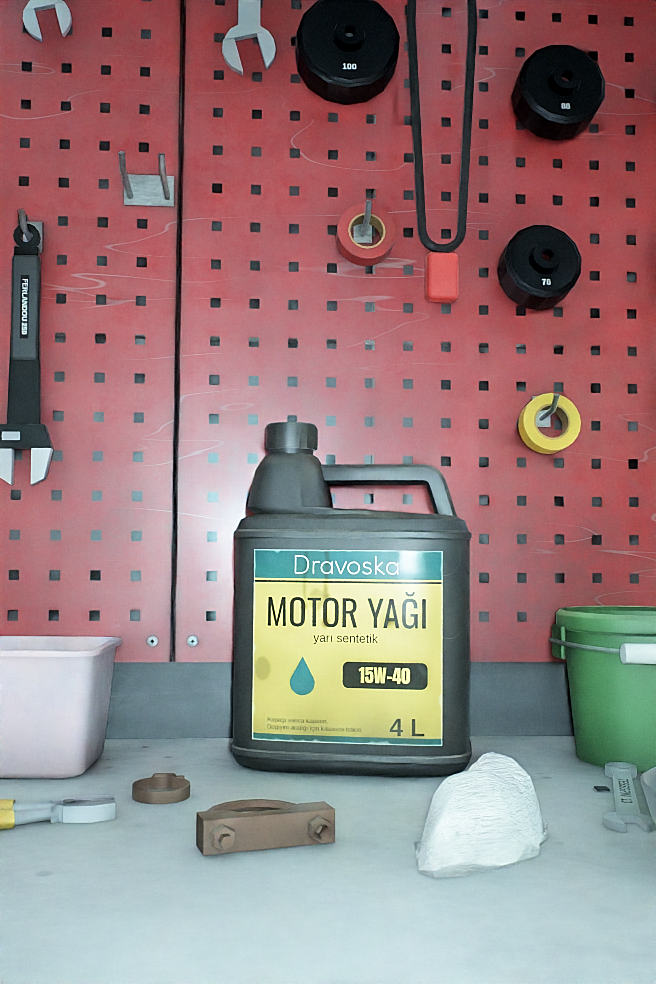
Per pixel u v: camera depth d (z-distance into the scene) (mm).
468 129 933
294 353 959
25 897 505
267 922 474
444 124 1005
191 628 937
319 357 961
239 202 963
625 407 983
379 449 961
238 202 963
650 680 786
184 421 947
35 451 899
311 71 930
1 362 937
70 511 934
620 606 916
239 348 955
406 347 989
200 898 506
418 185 926
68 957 433
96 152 955
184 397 949
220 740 913
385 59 932
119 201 954
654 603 974
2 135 949
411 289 972
